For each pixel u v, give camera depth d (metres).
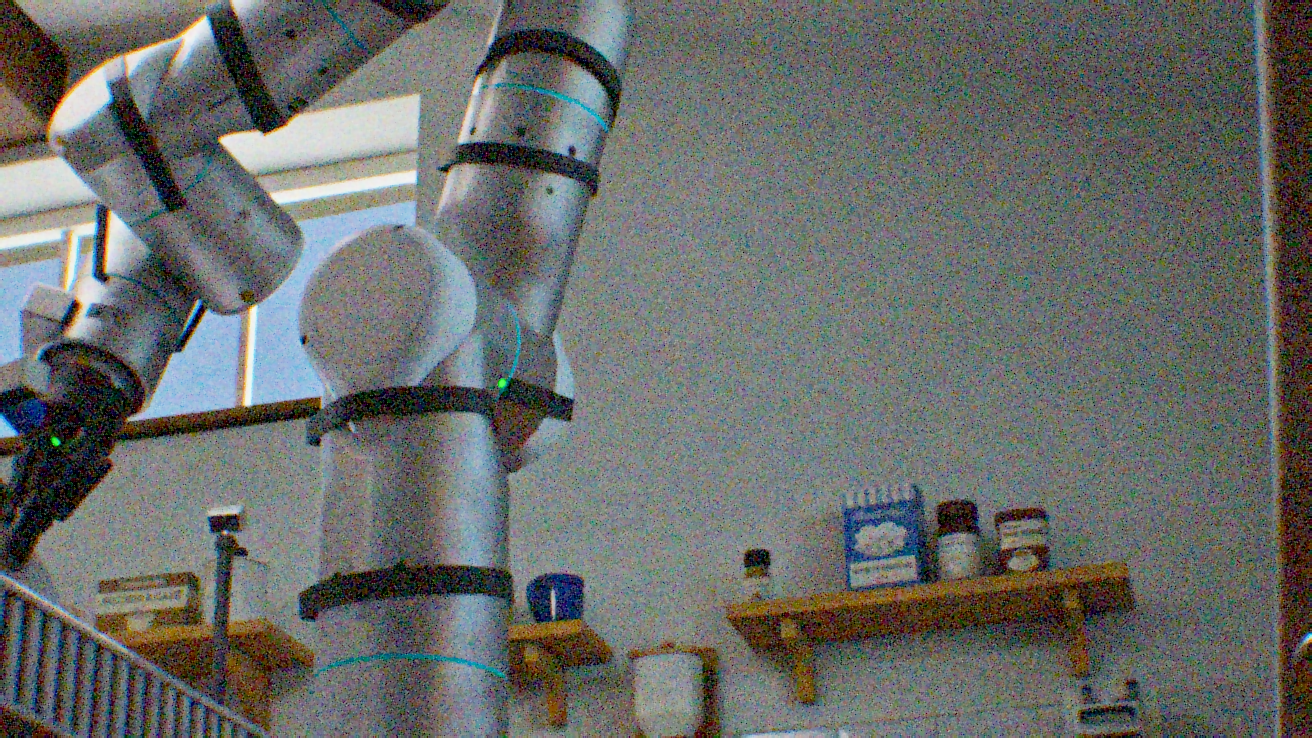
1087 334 3.469
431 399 1.400
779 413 3.555
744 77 3.835
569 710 3.442
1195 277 3.459
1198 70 3.455
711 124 3.813
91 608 3.746
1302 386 0.919
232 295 1.704
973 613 3.258
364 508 1.378
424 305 1.407
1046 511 3.368
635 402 3.632
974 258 3.576
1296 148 0.733
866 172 3.694
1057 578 3.143
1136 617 3.263
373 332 1.414
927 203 3.640
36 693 0.722
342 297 1.436
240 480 3.771
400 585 1.346
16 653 0.708
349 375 1.409
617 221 3.783
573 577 3.407
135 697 0.785
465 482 1.392
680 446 3.578
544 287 1.540
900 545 3.283
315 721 1.350
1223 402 3.363
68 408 1.630
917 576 3.253
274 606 3.654
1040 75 3.632
